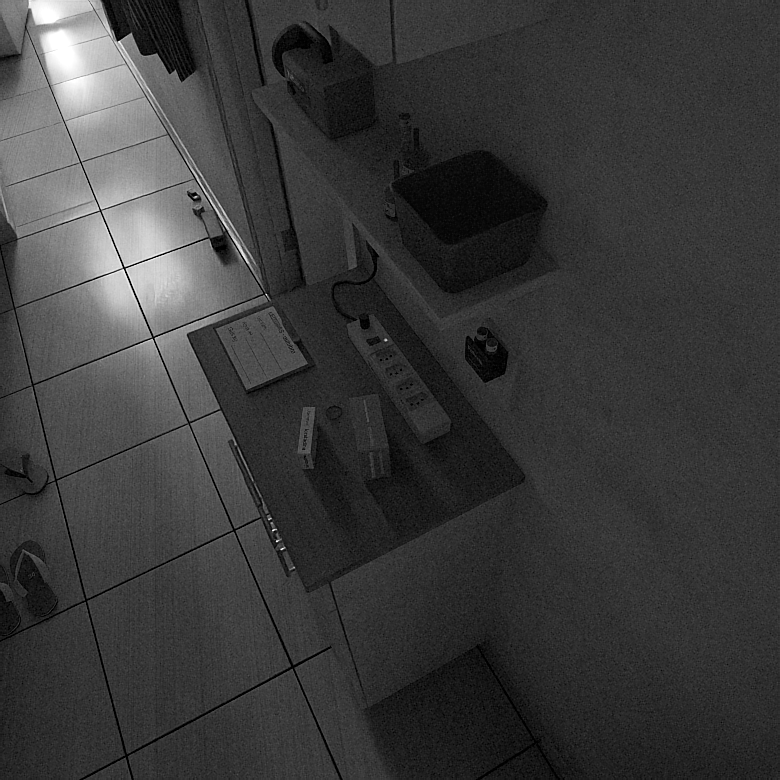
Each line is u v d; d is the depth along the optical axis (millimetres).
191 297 2567
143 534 1959
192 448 2138
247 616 1794
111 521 1990
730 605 687
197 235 2796
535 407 913
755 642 673
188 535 1950
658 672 896
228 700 1664
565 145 632
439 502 1015
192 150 2912
